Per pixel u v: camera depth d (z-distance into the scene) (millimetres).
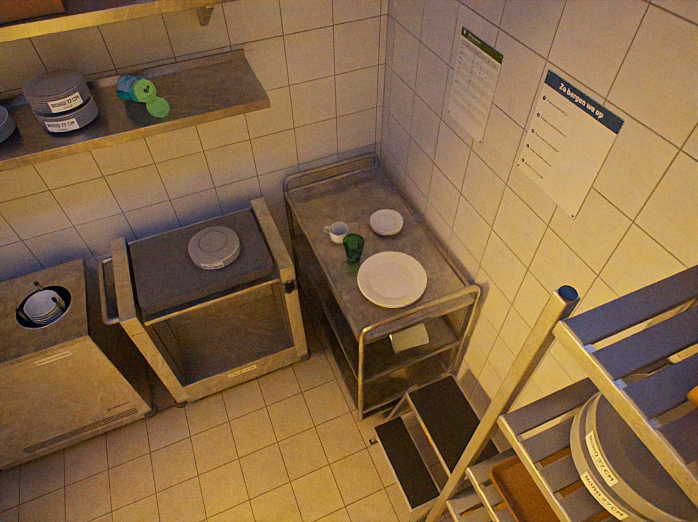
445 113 1645
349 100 2022
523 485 1236
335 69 1889
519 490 1228
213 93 1536
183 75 1618
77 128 1396
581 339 682
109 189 1874
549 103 1170
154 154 1842
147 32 1525
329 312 2104
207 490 2165
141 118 1448
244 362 2369
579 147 1124
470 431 1842
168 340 2197
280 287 2020
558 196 1242
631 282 1108
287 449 2279
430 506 1904
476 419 1873
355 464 2227
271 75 1799
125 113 1468
